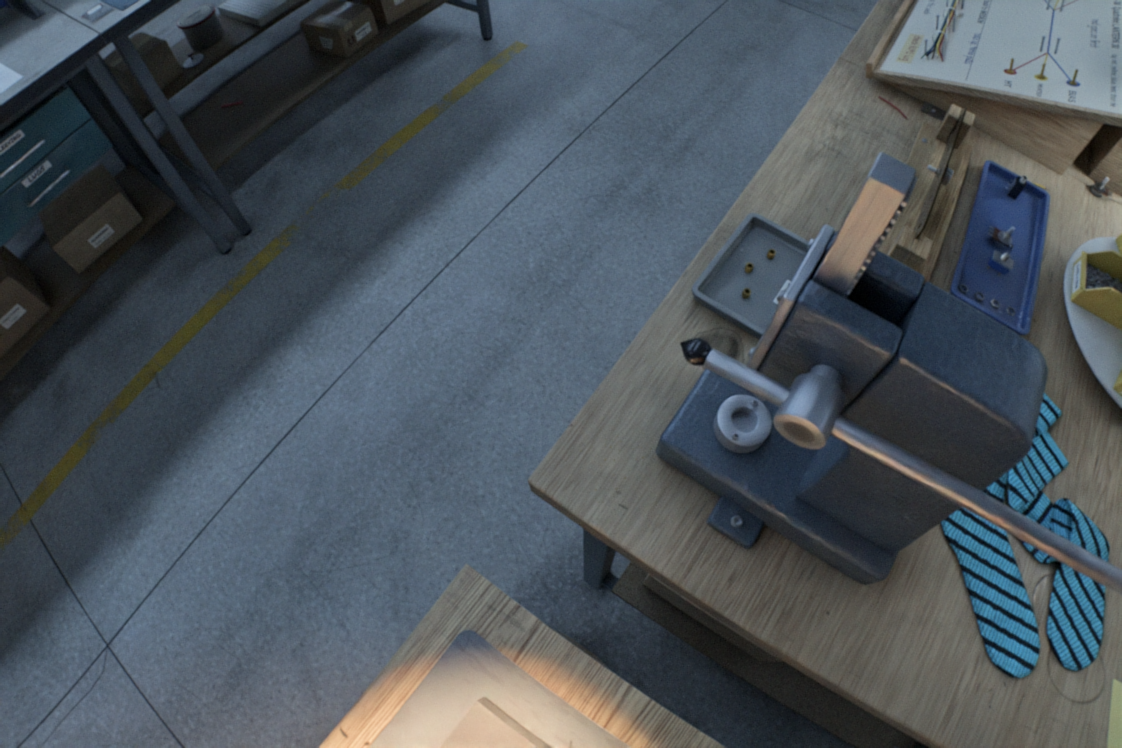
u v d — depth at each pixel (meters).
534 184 1.998
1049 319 0.636
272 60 2.189
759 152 2.054
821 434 0.308
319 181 2.057
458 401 1.594
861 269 0.294
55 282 1.643
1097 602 0.459
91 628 1.263
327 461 1.514
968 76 0.764
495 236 1.885
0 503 1.438
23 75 1.068
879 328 0.297
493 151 2.092
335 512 1.442
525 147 2.096
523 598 1.328
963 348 0.289
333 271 1.839
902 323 0.319
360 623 1.301
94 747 1.111
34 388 1.650
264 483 1.484
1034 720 0.416
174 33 2.788
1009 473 0.530
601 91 2.253
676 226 1.882
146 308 1.799
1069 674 0.433
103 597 1.309
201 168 1.643
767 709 1.173
